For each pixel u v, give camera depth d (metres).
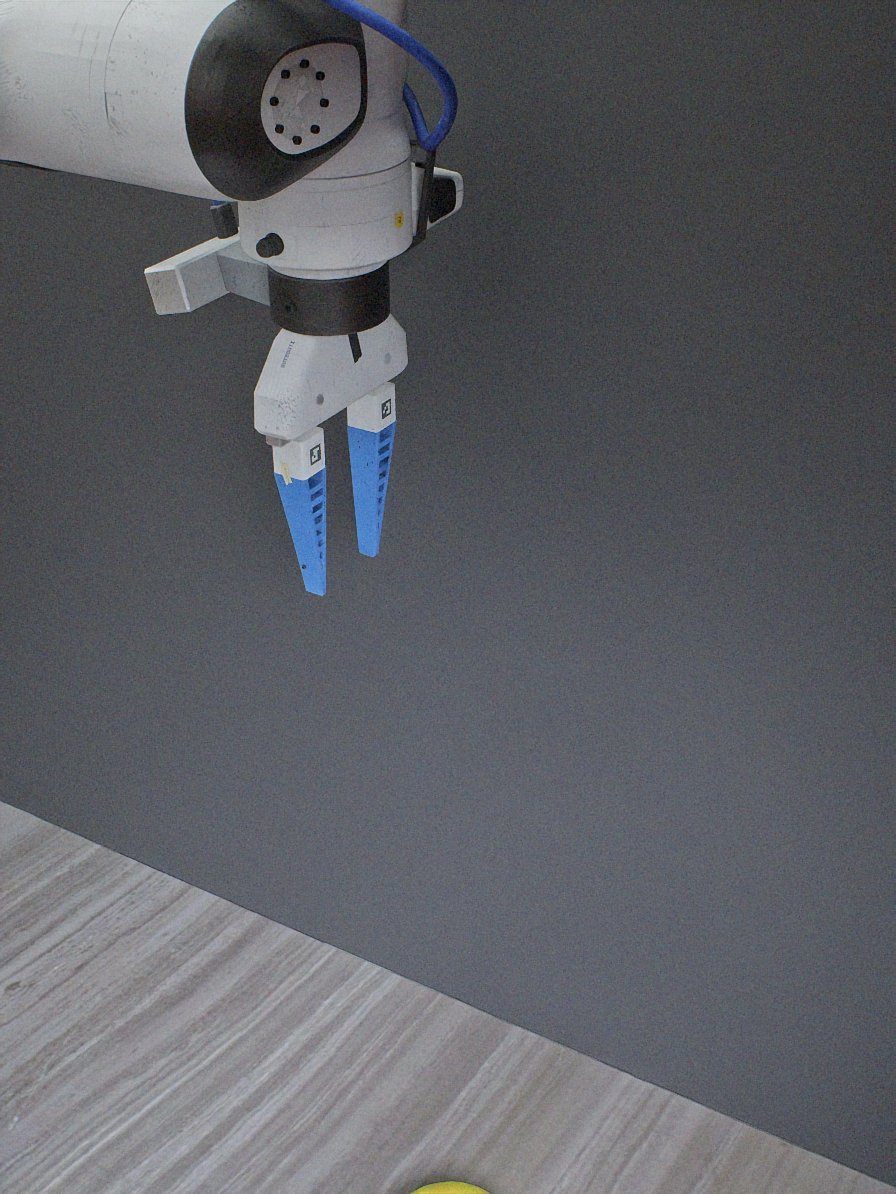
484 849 1.186
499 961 1.231
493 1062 1.222
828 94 0.816
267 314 1.072
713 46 0.836
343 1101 1.191
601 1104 1.187
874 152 0.817
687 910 1.108
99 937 1.341
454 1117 1.178
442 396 1.027
